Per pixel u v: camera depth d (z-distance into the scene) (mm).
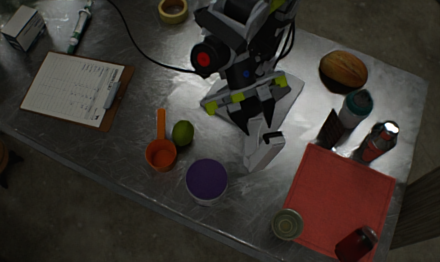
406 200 1117
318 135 1017
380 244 892
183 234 1782
